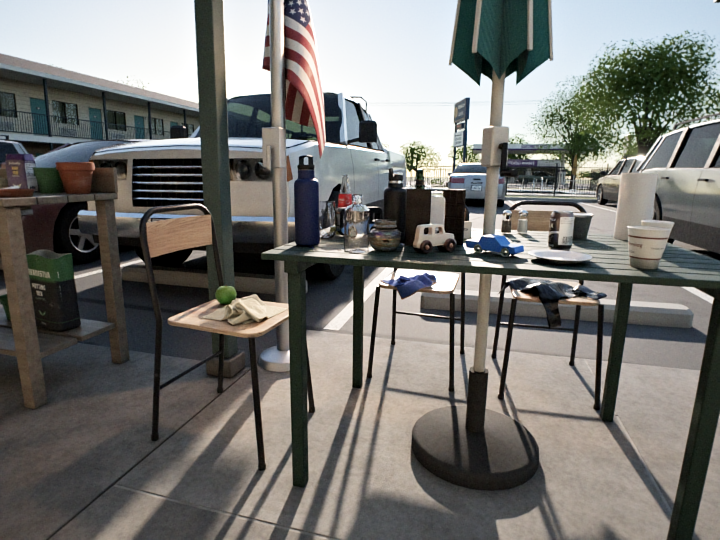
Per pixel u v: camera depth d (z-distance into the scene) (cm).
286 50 201.6
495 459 139.1
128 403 182.4
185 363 222.4
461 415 164.0
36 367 175.3
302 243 129.0
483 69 141.0
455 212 133.7
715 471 141.0
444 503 128.1
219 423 168.9
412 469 143.3
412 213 130.3
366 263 110.8
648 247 100.2
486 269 103.0
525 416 175.6
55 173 203.2
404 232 136.7
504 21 121.9
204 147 190.1
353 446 155.5
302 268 121.8
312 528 118.5
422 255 116.9
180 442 156.3
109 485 133.5
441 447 145.5
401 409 180.7
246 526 118.8
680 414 176.4
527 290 188.9
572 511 124.7
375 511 124.9
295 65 197.1
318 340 255.9
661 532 116.4
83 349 237.9
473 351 241.6
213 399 187.7
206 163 191.3
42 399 178.6
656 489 133.2
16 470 138.7
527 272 100.7
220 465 144.1
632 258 103.9
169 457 147.7
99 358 226.6
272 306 165.6
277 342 222.8
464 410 168.8
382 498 130.1
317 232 130.1
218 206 193.7
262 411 178.0
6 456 145.6
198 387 197.4
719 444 155.7
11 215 162.0
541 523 120.3
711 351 97.2
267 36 202.8
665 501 128.2
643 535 115.6
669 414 176.5
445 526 119.5
